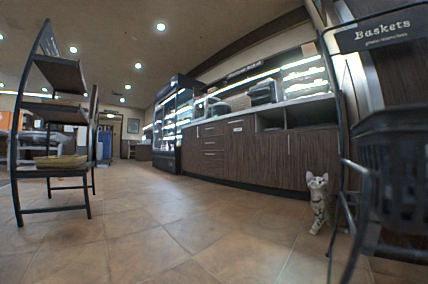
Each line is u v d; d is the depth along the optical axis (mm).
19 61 1447
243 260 418
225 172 1560
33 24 943
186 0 1371
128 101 5348
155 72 3358
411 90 195
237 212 876
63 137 1949
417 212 80
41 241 311
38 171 436
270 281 300
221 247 511
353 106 530
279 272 329
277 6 1360
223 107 1961
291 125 1204
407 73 196
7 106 2269
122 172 2336
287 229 592
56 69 556
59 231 418
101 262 334
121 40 1983
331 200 476
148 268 361
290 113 1213
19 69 1651
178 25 1849
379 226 256
